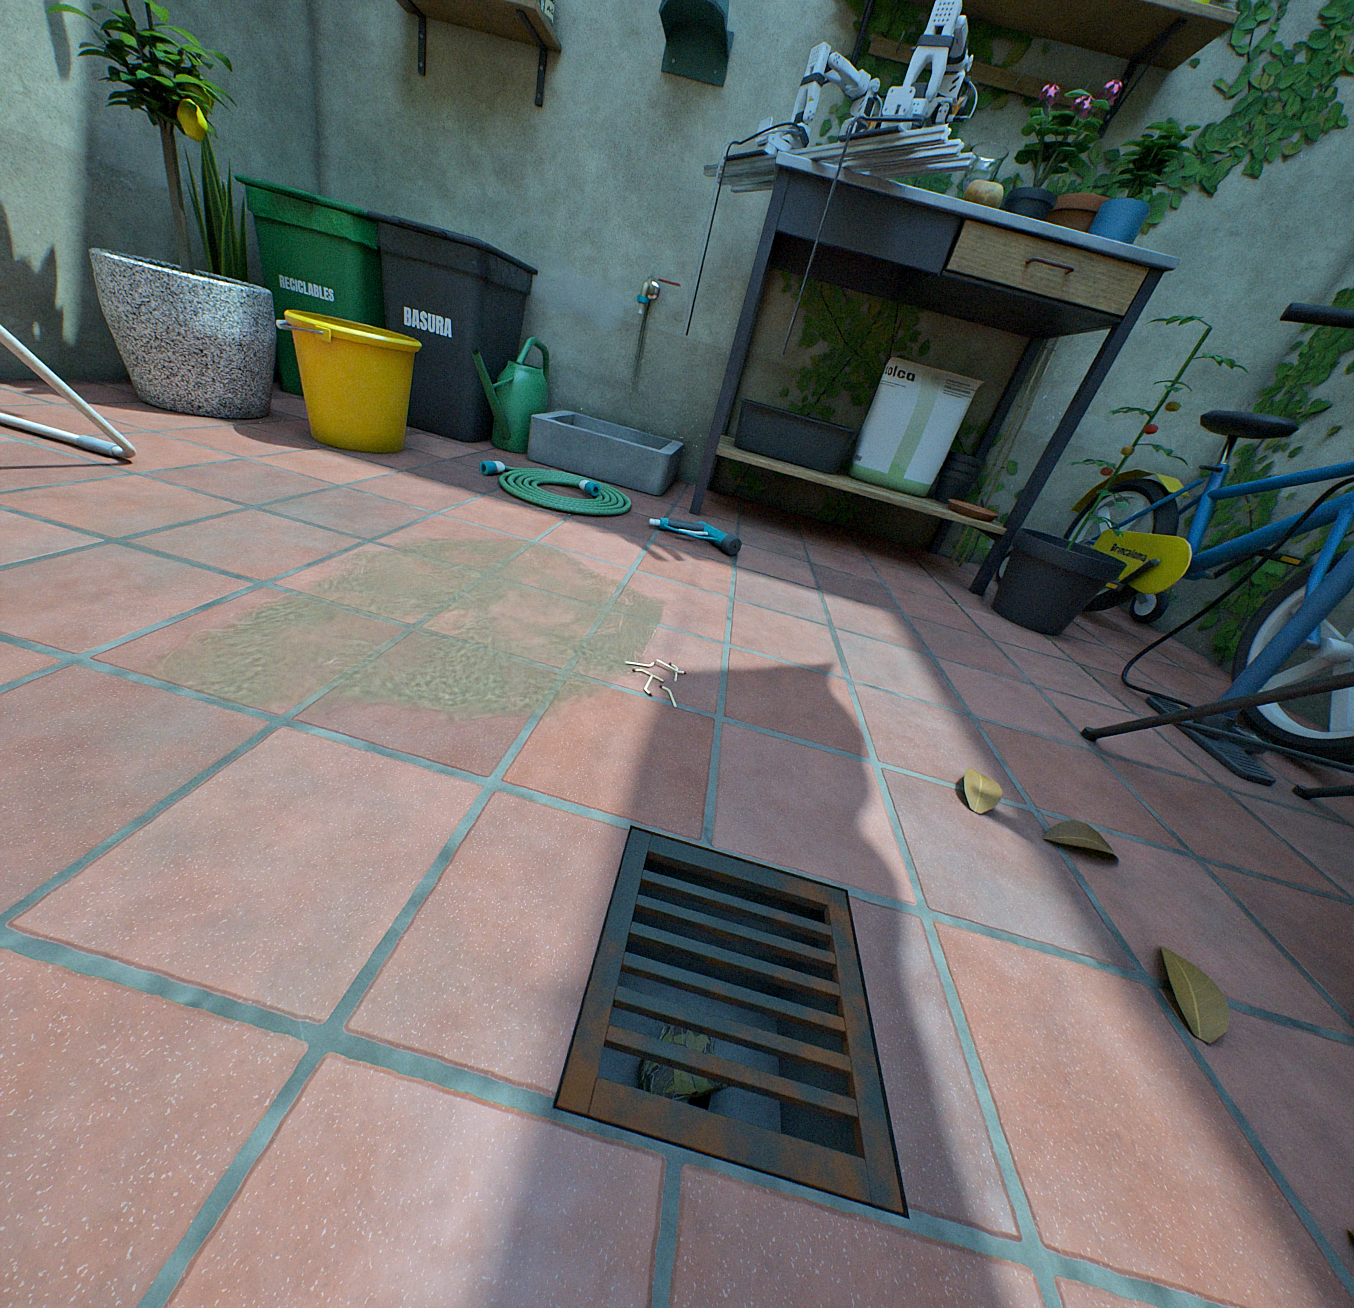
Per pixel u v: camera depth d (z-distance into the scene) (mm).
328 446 1216
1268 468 1453
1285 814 772
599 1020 321
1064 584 1218
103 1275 202
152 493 791
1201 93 1309
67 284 1142
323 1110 257
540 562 921
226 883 336
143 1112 242
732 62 1408
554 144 1537
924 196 1121
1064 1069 363
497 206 1622
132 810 363
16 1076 242
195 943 304
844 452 1484
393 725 493
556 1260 233
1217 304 1476
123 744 406
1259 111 1306
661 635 789
